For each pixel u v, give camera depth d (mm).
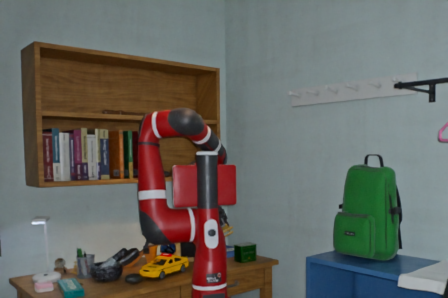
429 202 1940
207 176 1770
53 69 2159
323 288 2069
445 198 1887
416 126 1959
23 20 2057
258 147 2695
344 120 2233
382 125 2081
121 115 2201
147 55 2502
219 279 1799
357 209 1934
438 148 1894
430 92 1872
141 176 1772
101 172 2184
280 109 2544
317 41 2320
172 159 2644
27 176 2082
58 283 1899
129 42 2424
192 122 1765
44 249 2193
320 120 2342
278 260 2482
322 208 2372
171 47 2600
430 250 1950
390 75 2033
